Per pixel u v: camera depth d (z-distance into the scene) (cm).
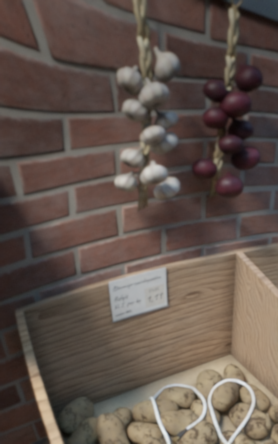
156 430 90.6
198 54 66.1
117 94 62.8
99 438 85.8
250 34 69.4
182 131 75.6
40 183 64.8
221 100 67.6
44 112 58.1
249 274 100.4
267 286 95.7
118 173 74.2
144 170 67.7
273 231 109.7
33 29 53.2
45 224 71.2
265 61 74.2
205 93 66.4
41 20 53.1
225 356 123.0
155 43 61.2
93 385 99.4
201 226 95.4
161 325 101.9
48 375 89.0
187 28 63.0
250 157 80.2
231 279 106.6
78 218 75.2
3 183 60.7
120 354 99.2
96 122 63.9
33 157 61.3
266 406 102.3
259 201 100.5
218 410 99.1
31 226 69.4
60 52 55.2
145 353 104.0
